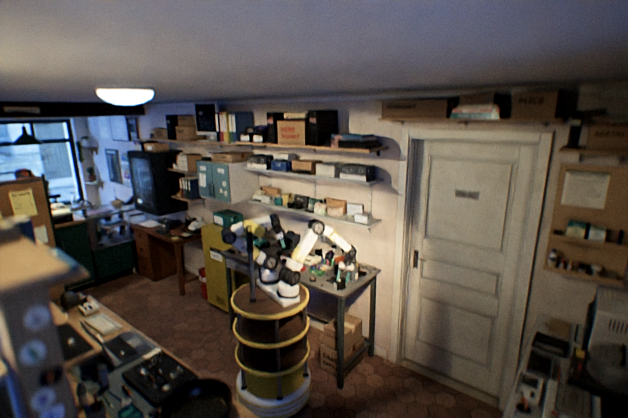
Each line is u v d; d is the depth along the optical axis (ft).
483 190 8.622
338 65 3.770
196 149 14.827
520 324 8.339
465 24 2.016
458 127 8.329
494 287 8.935
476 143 8.480
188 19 1.838
